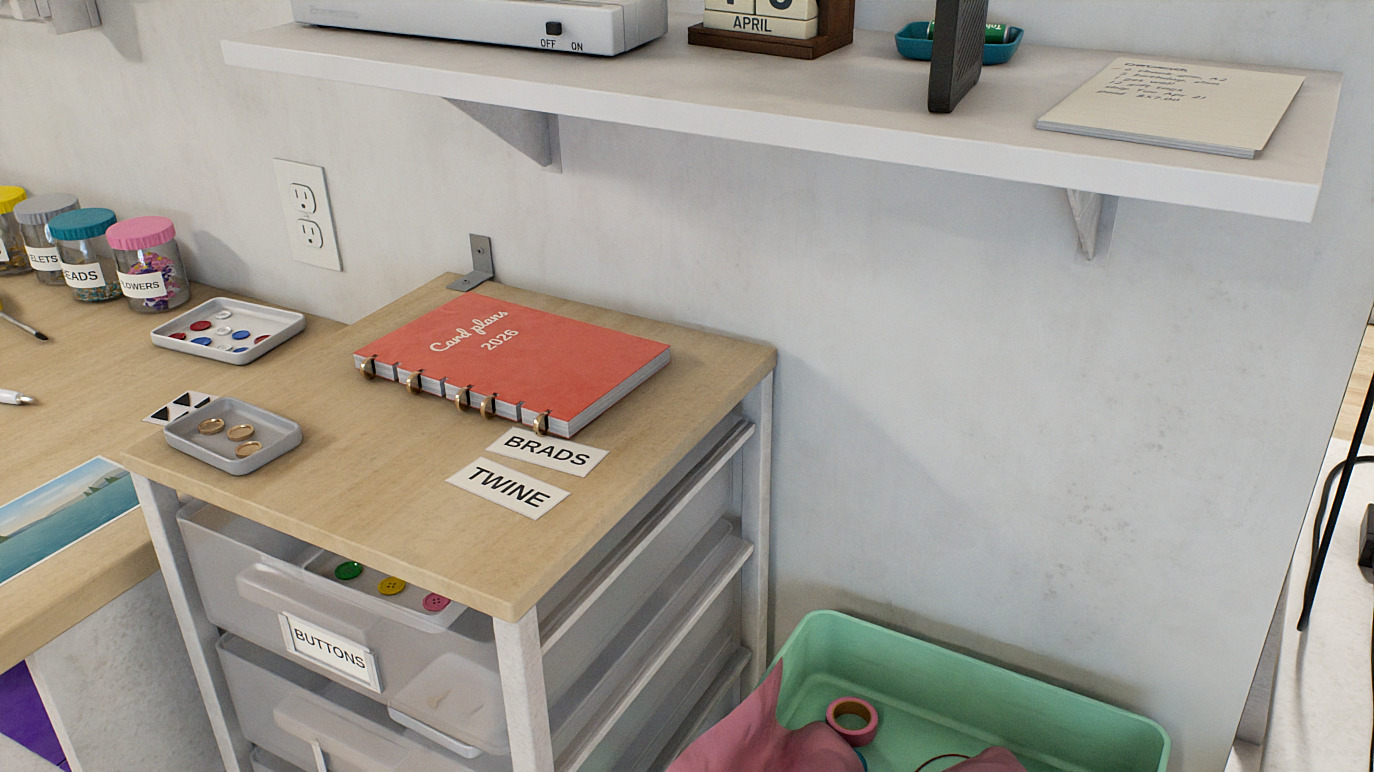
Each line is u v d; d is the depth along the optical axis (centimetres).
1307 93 60.8
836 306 88.8
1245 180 49.6
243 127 114.9
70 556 85.7
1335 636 96.5
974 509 90.9
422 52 74.1
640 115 63.9
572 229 99.0
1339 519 111.0
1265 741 88.0
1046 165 53.7
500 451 79.0
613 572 76.5
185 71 115.5
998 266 80.5
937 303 84.3
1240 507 79.5
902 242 83.4
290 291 123.3
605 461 77.7
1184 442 79.4
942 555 94.6
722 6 72.7
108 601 85.1
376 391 87.1
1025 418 84.9
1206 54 67.8
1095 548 86.9
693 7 83.4
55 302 126.7
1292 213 49.2
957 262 81.9
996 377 84.6
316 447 80.1
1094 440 82.8
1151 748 86.4
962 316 83.7
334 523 72.0
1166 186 51.3
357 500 74.2
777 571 105.2
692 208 91.5
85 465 96.8
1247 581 81.8
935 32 56.7
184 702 94.5
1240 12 65.9
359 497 74.5
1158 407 79.2
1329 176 67.4
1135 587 86.7
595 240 98.2
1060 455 84.8
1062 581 89.8
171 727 93.9
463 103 84.8
